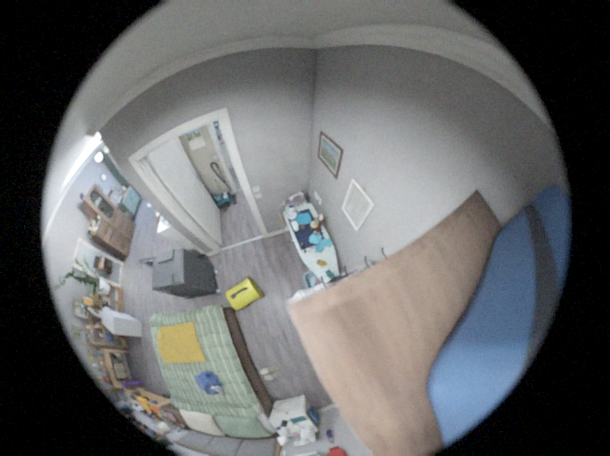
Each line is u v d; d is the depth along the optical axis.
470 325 0.057
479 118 0.153
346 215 1.199
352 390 0.070
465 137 0.235
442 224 0.170
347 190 1.091
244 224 2.702
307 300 0.120
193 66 0.406
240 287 1.737
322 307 0.117
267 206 1.947
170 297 1.778
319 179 1.532
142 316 1.377
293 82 0.819
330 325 0.108
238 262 2.296
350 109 0.699
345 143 0.895
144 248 2.205
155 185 0.939
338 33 0.324
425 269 0.133
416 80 0.277
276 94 0.867
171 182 1.188
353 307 0.116
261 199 1.796
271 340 1.667
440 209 0.433
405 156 0.518
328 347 0.096
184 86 0.492
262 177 1.529
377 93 0.477
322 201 1.656
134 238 2.299
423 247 0.149
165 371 0.673
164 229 1.409
